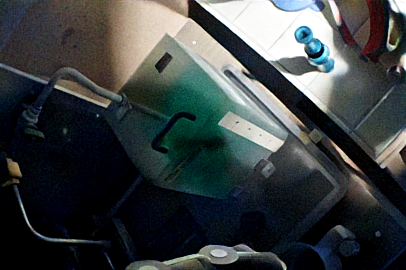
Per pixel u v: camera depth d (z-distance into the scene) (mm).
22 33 704
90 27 784
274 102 721
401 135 518
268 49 683
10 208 723
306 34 528
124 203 879
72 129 680
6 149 587
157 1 830
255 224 684
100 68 872
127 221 861
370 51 531
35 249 1051
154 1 826
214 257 197
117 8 788
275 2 683
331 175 625
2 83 539
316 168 643
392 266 1206
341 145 1420
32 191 727
